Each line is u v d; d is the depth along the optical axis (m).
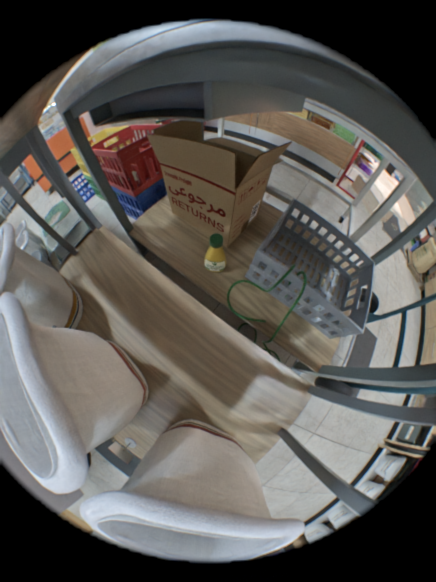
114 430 0.191
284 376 0.400
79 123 0.167
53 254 0.675
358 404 0.182
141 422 0.353
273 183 1.024
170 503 0.059
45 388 0.084
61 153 0.886
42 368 0.097
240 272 0.568
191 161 0.336
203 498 0.089
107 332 0.440
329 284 0.554
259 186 0.444
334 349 0.472
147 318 0.456
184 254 0.592
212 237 0.413
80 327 0.441
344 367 0.341
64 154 0.931
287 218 0.569
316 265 0.581
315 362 0.462
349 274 0.537
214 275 0.564
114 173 0.540
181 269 0.572
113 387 0.234
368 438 0.408
